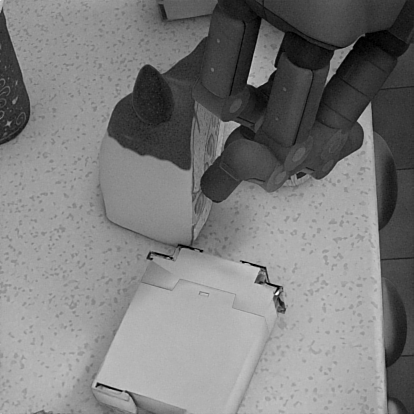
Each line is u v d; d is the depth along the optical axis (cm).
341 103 59.9
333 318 66.6
